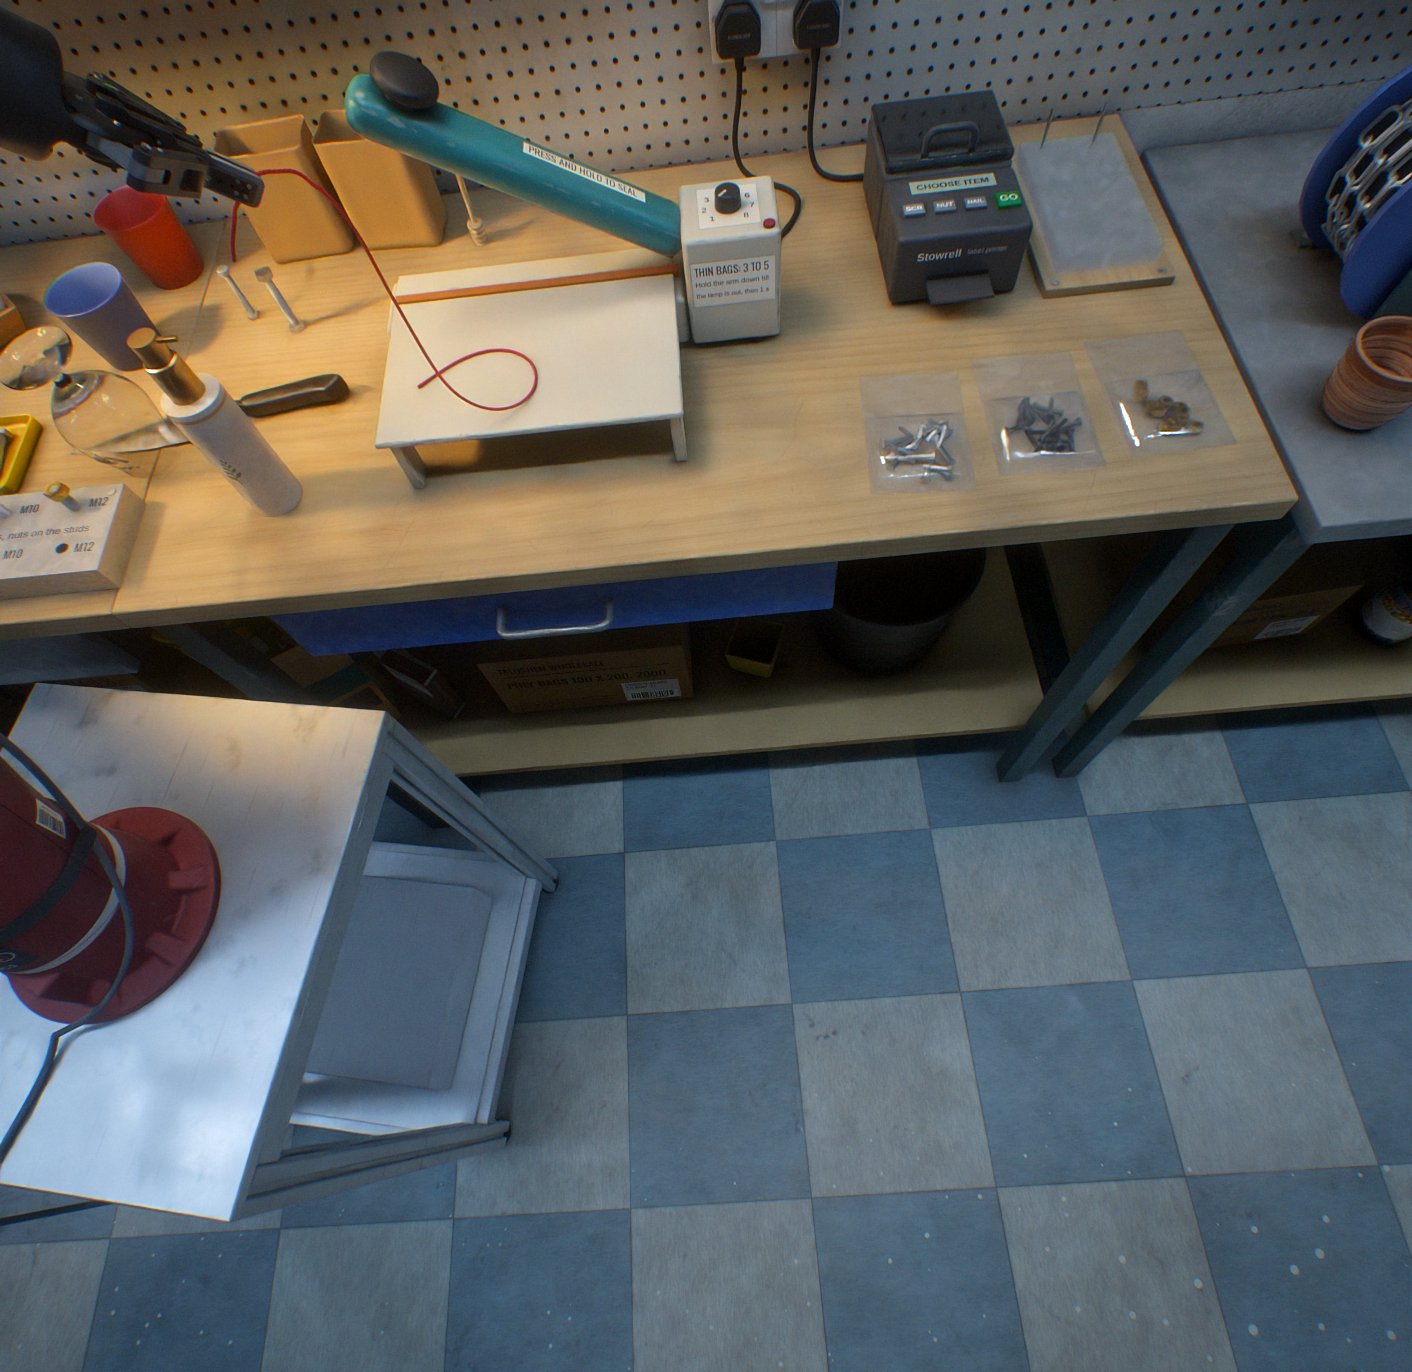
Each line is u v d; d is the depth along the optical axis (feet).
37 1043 2.466
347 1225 4.461
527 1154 4.536
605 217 2.548
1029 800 5.154
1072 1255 4.141
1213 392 2.703
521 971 4.578
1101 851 4.984
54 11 2.853
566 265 2.868
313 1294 4.337
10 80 1.560
